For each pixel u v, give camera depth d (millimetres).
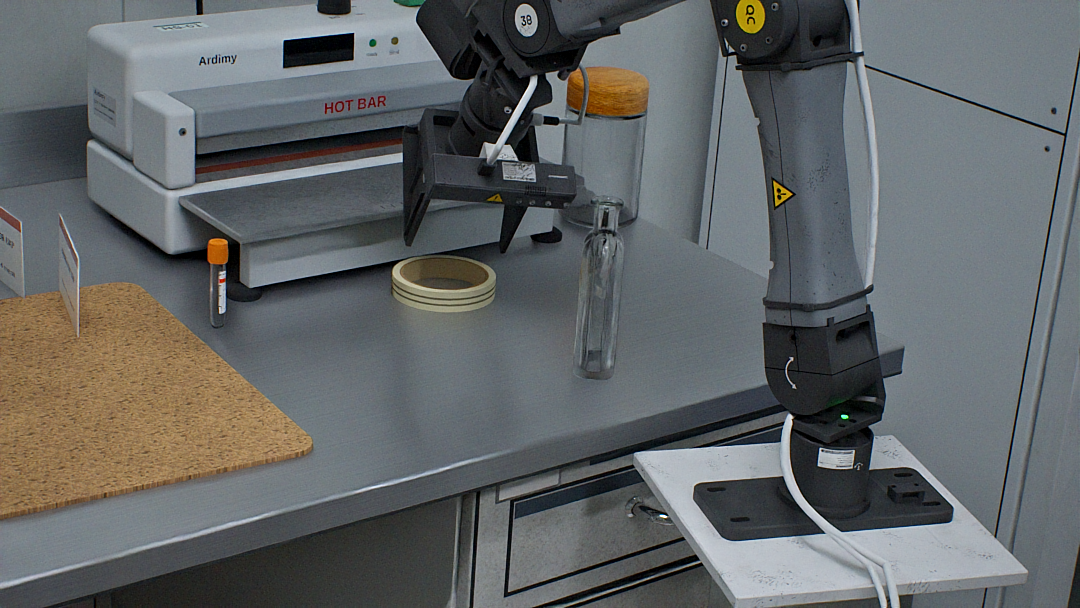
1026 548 2228
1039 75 2093
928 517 1460
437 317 1733
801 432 1460
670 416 1594
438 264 1819
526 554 1590
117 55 1807
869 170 1427
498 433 1522
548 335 1712
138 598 2118
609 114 1927
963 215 2214
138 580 1327
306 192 1810
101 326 1653
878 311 2349
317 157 1877
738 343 1725
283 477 1428
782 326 1428
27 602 1279
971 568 1404
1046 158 2105
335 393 1570
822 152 1391
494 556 1569
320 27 1909
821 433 1422
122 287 1737
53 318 1662
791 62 1385
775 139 1396
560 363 1657
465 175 1601
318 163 1872
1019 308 2171
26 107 1963
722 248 2559
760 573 1376
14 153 1963
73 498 1368
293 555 1800
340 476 1436
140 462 1426
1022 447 2203
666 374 1651
